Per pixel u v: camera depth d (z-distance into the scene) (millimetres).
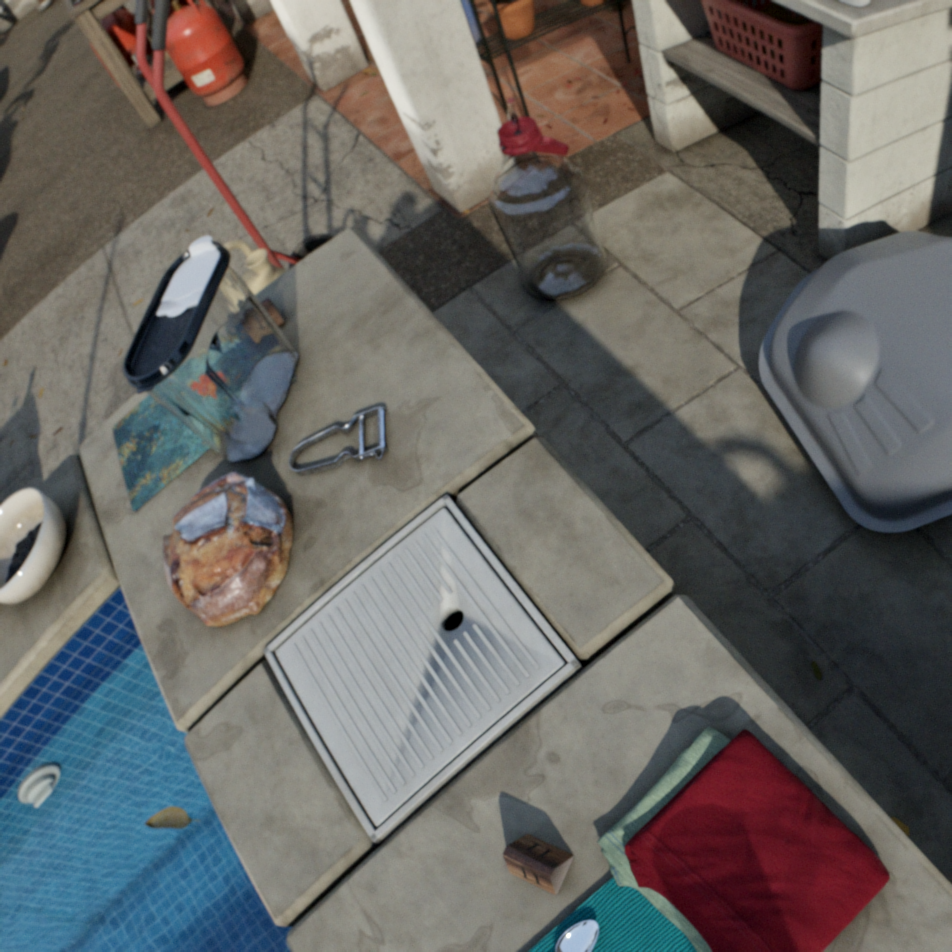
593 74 2280
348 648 687
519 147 1479
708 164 2111
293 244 2017
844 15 1189
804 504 1758
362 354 791
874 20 1203
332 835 636
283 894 618
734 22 1594
